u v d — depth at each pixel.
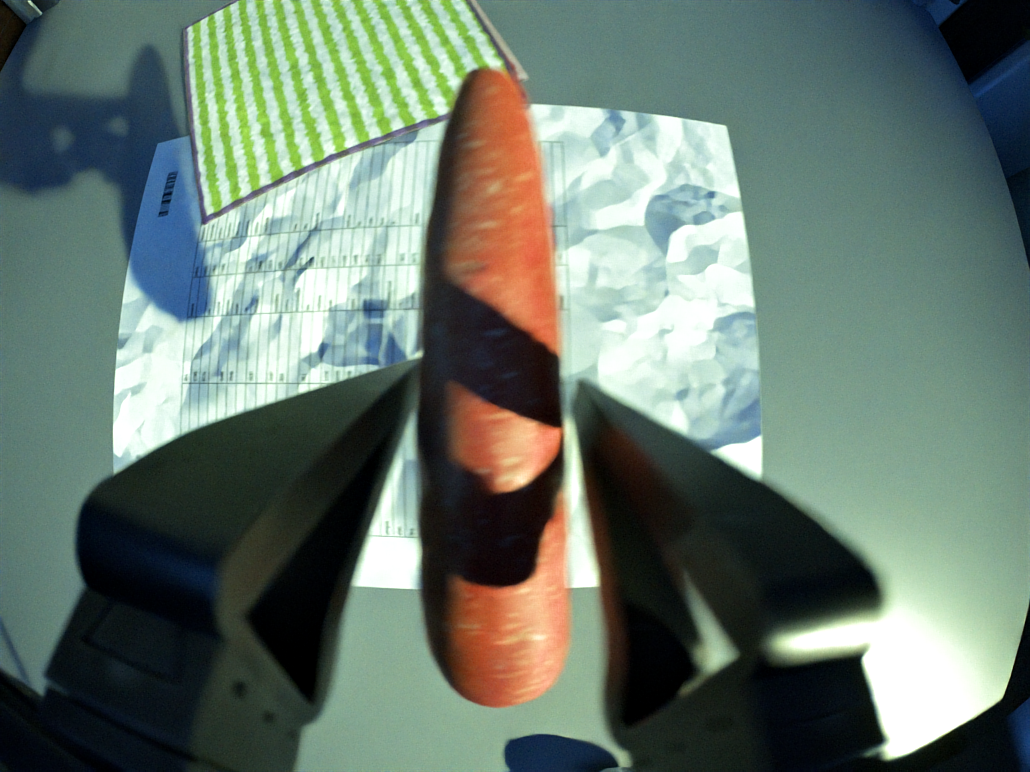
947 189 0.296
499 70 0.081
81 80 0.263
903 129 0.299
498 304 0.083
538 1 0.286
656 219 0.272
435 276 0.085
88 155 0.257
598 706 0.243
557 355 0.094
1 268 0.244
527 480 0.090
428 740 0.235
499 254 0.082
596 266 0.267
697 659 0.070
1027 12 0.370
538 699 0.242
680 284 0.269
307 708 0.058
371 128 0.263
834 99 0.295
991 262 0.293
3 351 0.238
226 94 0.262
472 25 0.276
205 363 0.249
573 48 0.282
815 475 0.263
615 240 0.269
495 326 0.084
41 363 0.241
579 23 0.285
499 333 0.084
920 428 0.271
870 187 0.287
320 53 0.268
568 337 0.262
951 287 0.285
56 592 0.225
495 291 0.083
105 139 0.259
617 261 0.268
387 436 0.091
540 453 0.091
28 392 0.238
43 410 0.238
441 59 0.271
